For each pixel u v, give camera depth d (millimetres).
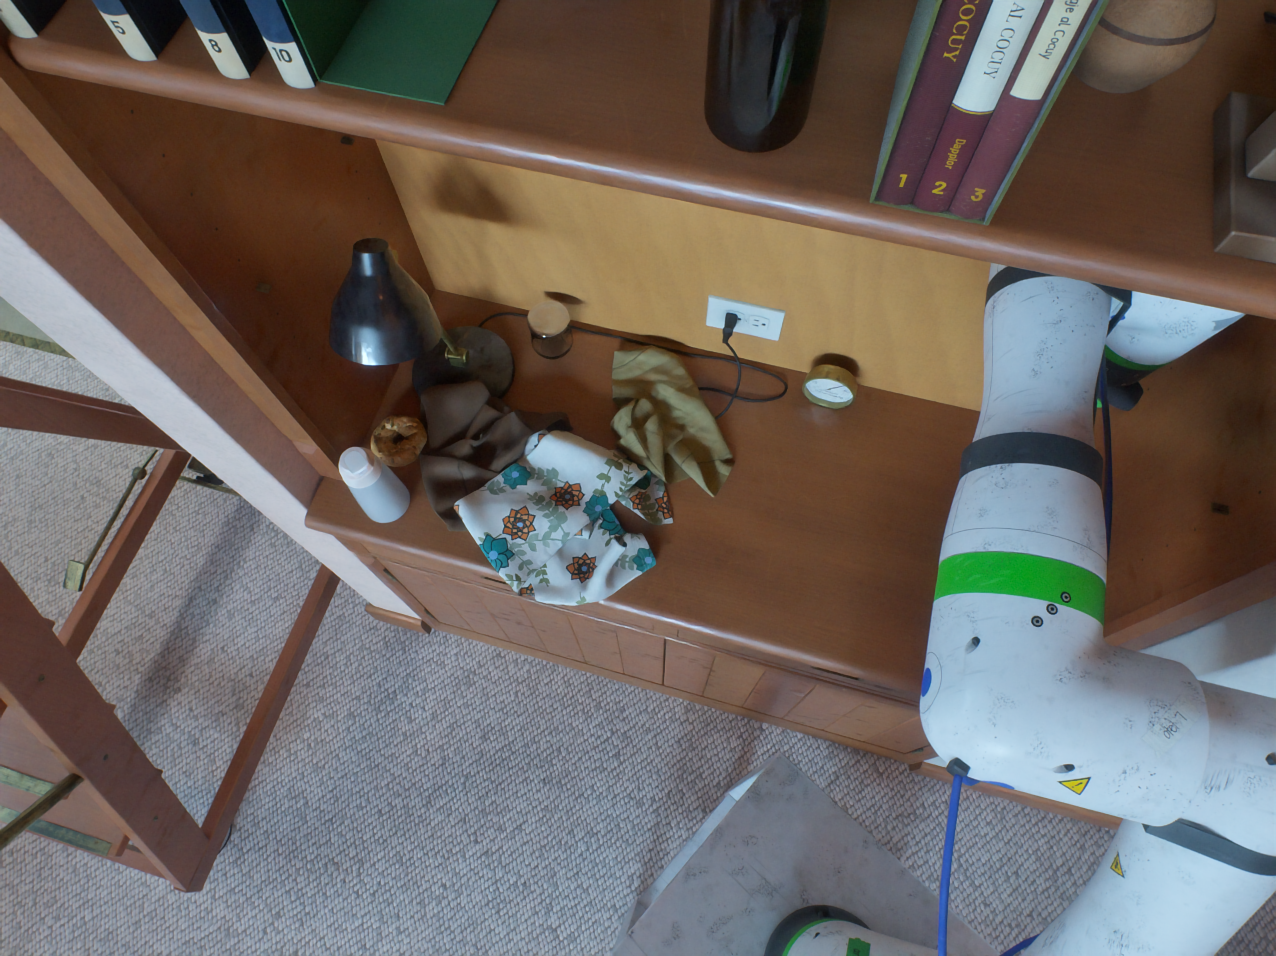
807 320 1199
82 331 833
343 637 1944
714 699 1760
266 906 1713
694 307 1247
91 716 1199
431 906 1706
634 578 1186
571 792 1791
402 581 1543
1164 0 479
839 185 516
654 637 1376
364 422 1275
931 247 515
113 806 1296
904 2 584
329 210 1043
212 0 520
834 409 1292
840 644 1140
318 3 541
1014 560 605
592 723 1850
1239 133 499
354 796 1798
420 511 1237
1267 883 586
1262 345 812
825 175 519
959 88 427
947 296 1072
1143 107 537
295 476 1195
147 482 1923
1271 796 553
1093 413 741
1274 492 738
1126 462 1043
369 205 1134
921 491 1232
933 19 395
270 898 1719
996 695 574
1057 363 674
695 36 575
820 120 539
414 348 980
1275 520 727
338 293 967
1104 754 557
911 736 1525
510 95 555
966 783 607
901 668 1124
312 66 552
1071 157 521
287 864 1745
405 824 1772
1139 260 488
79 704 1170
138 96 718
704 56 566
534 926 1686
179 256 811
